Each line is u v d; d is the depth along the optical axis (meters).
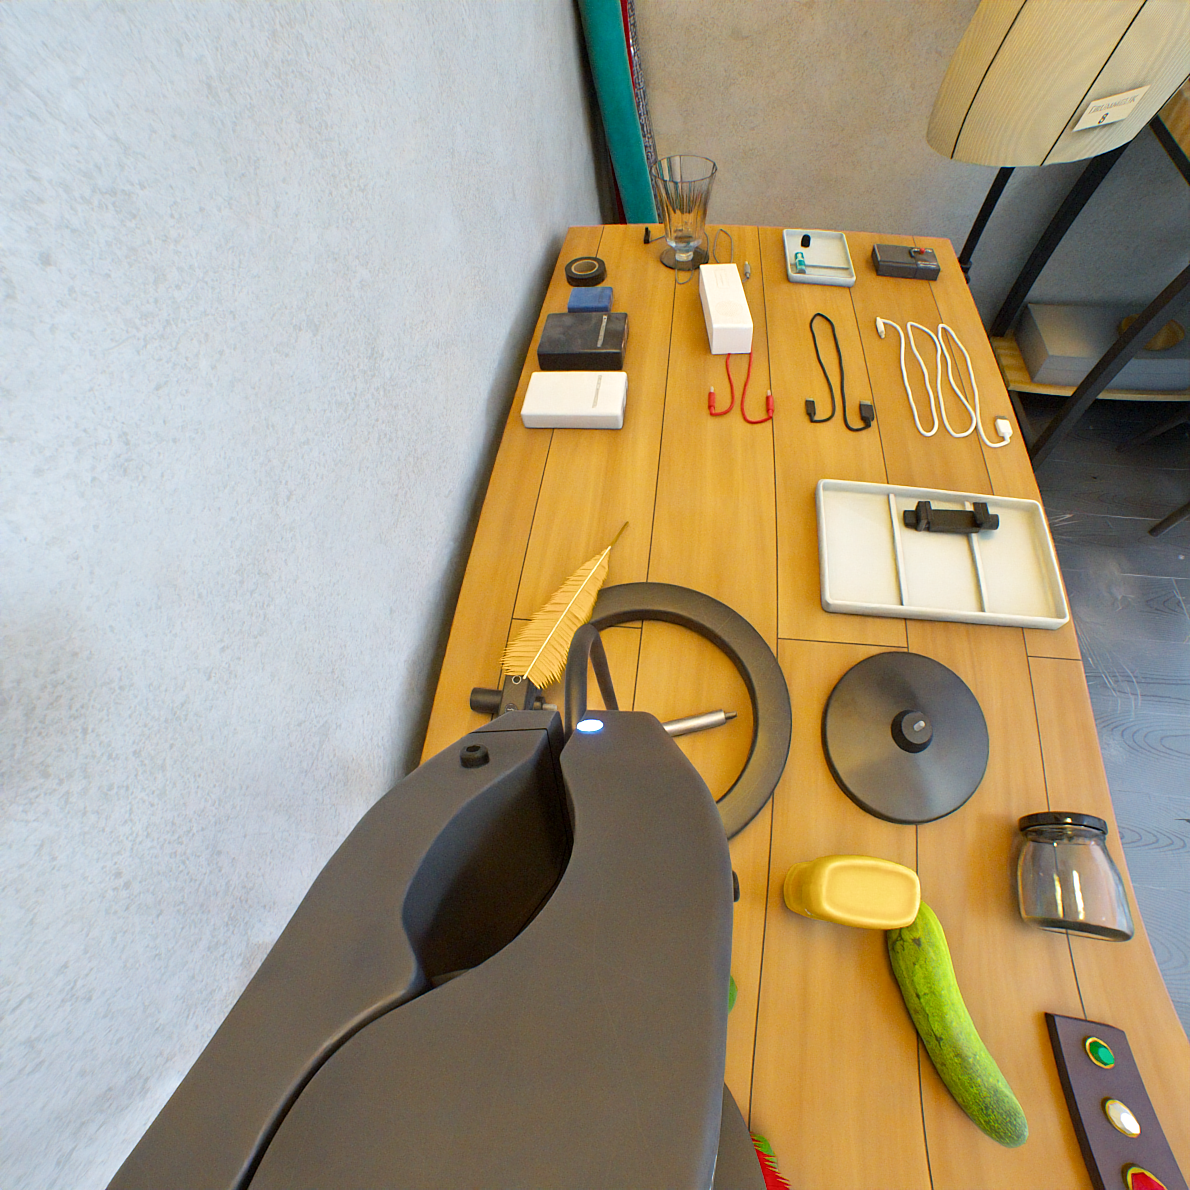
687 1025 0.060
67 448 0.209
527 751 0.120
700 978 0.066
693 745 0.521
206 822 0.300
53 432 0.203
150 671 0.260
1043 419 1.562
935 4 0.993
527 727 0.132
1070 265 1.358
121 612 0.241
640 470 0.659
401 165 0.432
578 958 0.070
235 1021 0.063
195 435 0.276
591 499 0.649
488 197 0.625
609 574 0.605
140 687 0.254
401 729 0.552
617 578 0.602
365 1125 0.053
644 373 0.728
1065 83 0.776
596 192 1.230
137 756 0.253
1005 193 1.236
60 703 0.214
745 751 0.513
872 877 0.328
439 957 0.090
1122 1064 0.366
